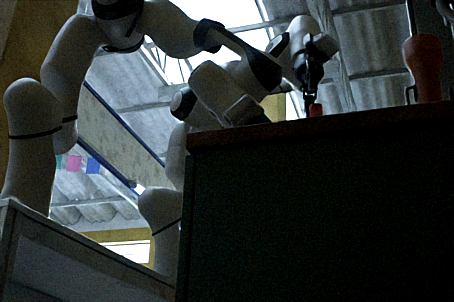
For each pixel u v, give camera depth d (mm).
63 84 1505
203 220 852
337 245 773
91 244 1239
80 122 3687
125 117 9662
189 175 892
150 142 10306
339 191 805
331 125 842
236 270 803
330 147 839
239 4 7594
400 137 811
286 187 833
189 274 823
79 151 10422
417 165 785
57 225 1159
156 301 1464
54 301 1649
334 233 782
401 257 739
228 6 7596
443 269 716
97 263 1247
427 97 914
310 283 763
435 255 726
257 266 796
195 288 810
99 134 3889
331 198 805
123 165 4148
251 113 1300
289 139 864
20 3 2463
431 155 785
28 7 2515
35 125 1389
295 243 793
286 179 839
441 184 763
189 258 838
